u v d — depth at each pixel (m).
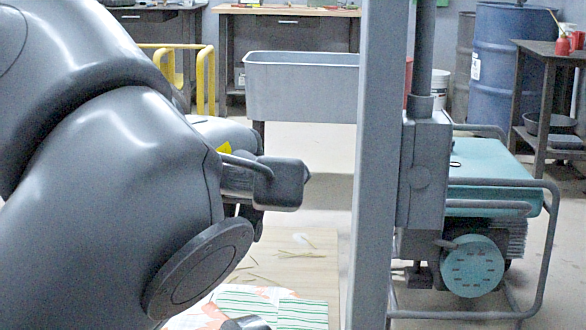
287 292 0.768
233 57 5.537
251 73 3.473
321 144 4.539
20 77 0.196
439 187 0.594
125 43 0.219
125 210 0.185
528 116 4.080
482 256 2.102
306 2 5.440
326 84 3.464
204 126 0.346
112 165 0.187
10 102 0.195
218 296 0.750
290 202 0.233
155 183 0.190
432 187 0.594
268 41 5.551
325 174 3.920
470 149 2.417
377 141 0.570
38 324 0.189
